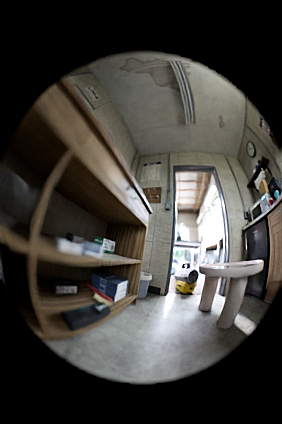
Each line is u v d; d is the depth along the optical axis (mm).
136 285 800
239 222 921
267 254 258
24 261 216
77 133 212
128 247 965
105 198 545
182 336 277
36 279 268
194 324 374
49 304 186
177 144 1608
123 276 873
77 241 594
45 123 82
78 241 607
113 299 564
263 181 441
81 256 325
